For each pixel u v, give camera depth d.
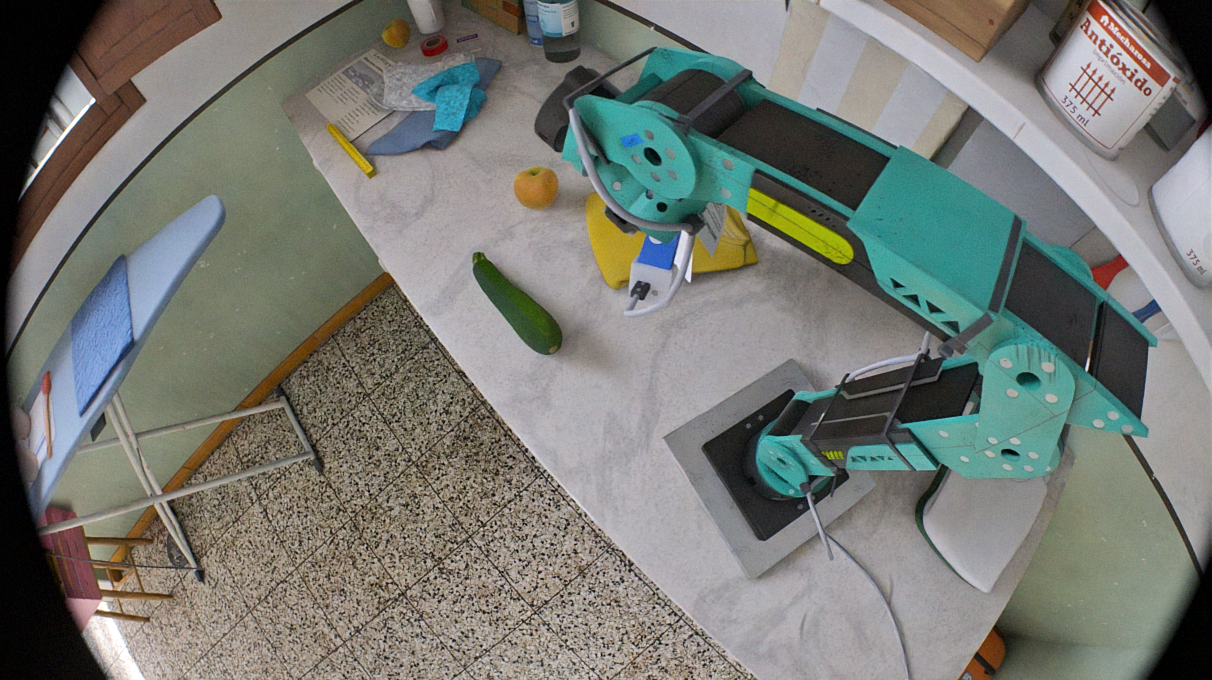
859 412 0.334
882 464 0.301
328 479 1.386
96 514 0.680
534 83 0.858
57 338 0.629
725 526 0.541
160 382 1.039
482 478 1.412
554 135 0.293
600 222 0.702
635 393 0.619
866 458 0.312
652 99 0.217
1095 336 0.145
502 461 1.435
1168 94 0.128
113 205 0.645
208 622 1.125
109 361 0.581
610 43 0.867
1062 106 0.194
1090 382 0.133
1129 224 0.172
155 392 1.036
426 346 1.580
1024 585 0.880
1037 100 0.206
